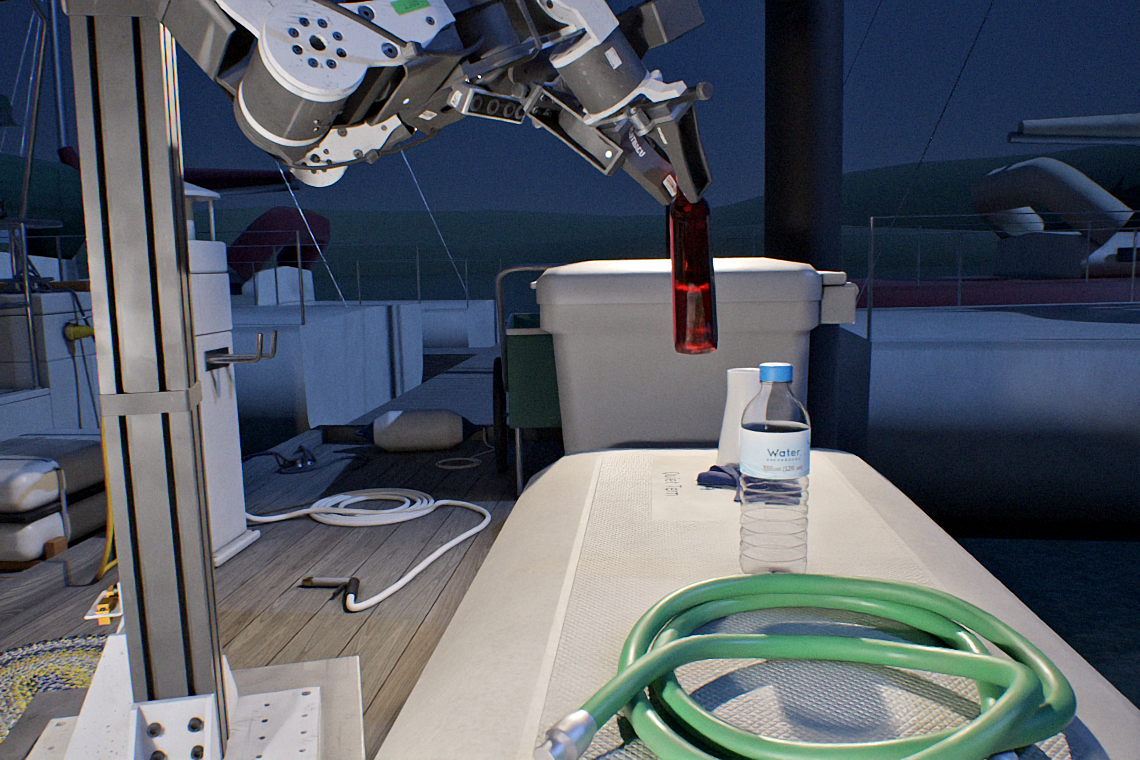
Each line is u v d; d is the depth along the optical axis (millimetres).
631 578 721
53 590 2388
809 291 1397
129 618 654
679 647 522
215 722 675
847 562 746
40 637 2091
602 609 657
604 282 1419
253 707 790
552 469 1195
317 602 2305
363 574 2514
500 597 712
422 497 3286
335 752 732
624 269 1430
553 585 715
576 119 716
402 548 2744
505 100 824
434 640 2058
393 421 4118
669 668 511
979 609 570
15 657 1964
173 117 646
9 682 1842
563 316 1436
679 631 584
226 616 2217
